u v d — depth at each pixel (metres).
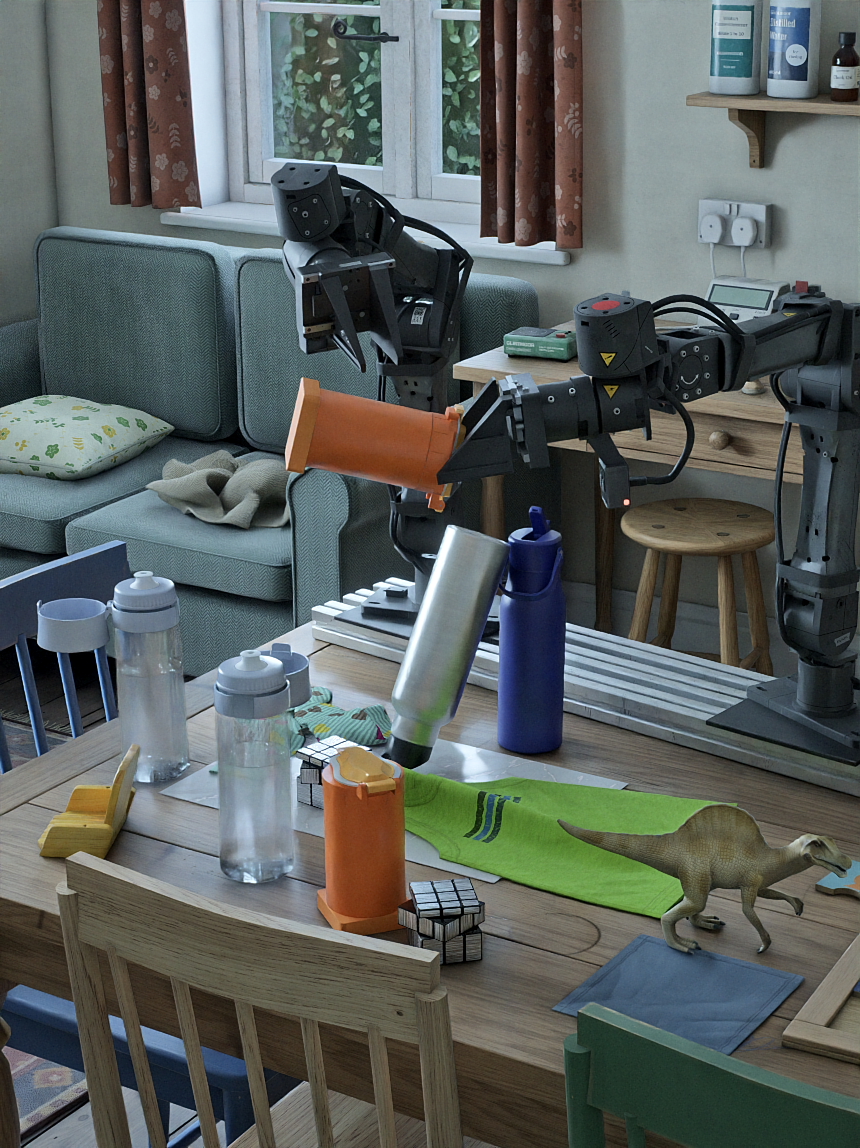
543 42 4.570
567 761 2.478
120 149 5.179
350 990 1.819
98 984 2.007
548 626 2.453
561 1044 1.905
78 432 4.720
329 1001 1.831
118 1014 2.228
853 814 2.339
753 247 4.463
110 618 4.520
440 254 2.607
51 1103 3.210
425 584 2.775
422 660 2.412
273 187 2.298
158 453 4.916
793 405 2.353
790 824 2.317
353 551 4.162
